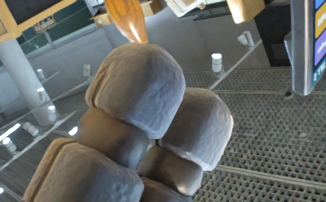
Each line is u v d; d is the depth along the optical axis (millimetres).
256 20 5385
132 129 69
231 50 6298
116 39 8413
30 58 9192
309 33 468
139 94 68
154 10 6712
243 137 4645
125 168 70
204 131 81
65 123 7881
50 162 69
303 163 3721
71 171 63
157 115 72
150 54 70
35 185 68
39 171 70
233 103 5501
